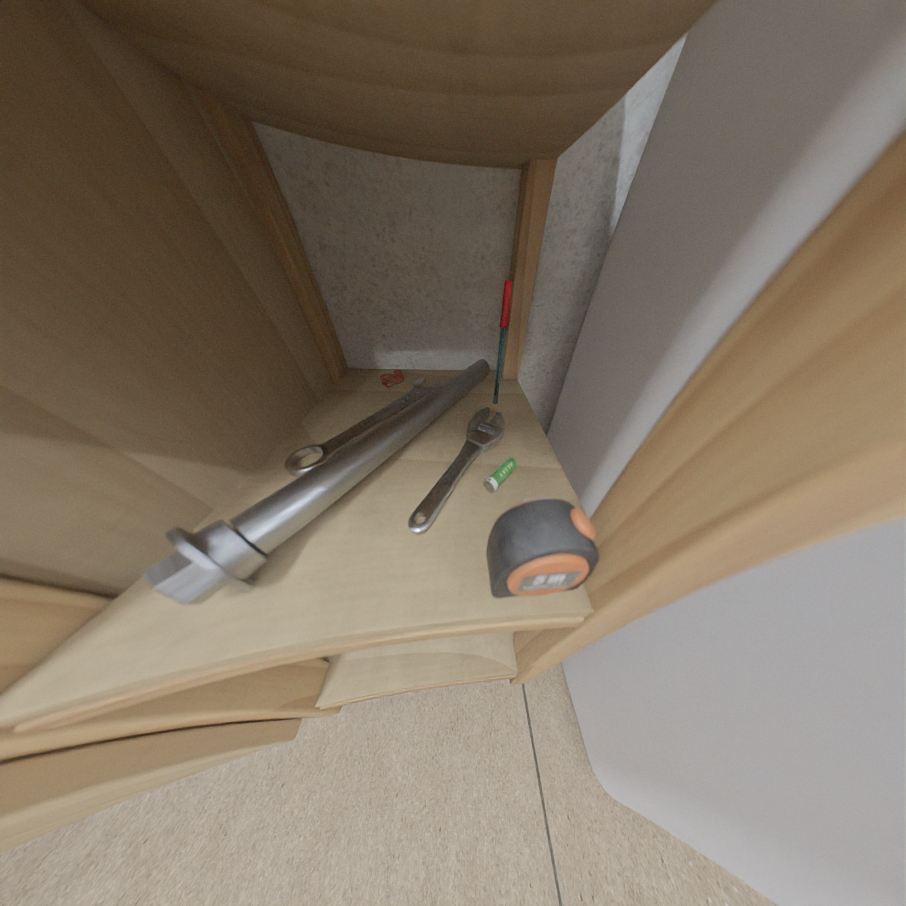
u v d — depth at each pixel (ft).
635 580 0.382
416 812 1.134
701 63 0.661
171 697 0.611
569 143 0.760
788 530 0.258
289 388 0.985
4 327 0.469
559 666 1.472
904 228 0.188
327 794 1.170
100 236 0.564
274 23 0.468
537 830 1.121
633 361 0.790
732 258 0.552
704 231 0.605
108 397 0.543
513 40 0.419
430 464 0.813
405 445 0.887
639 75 0.513
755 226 0.524
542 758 1.237
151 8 0.542
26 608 0.451
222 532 0.457
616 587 0.427
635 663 0.838
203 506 0.680
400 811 1.136
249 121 0.889
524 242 1.001
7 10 0.539
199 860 1.115
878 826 0.449
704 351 0.618
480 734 1.274
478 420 0.956
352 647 0.500
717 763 0.632
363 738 1.264
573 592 0.524
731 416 0.255
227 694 0.725
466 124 0.656
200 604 0.502
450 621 0.477
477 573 0.544
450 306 1.262
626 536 0.396
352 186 0.988
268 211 0.915
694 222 0.628
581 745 1.275
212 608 0.496
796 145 0.490
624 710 0.914
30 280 0.492
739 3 0.607
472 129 0.679
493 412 1.094
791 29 0.524
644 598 0.410
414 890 1.041
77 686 0.438
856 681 0.435
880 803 0.442
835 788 0.475
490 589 0.520
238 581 0.449
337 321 1.274
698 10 0.413
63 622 0.478
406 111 0.626
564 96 0.547
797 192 0.487
